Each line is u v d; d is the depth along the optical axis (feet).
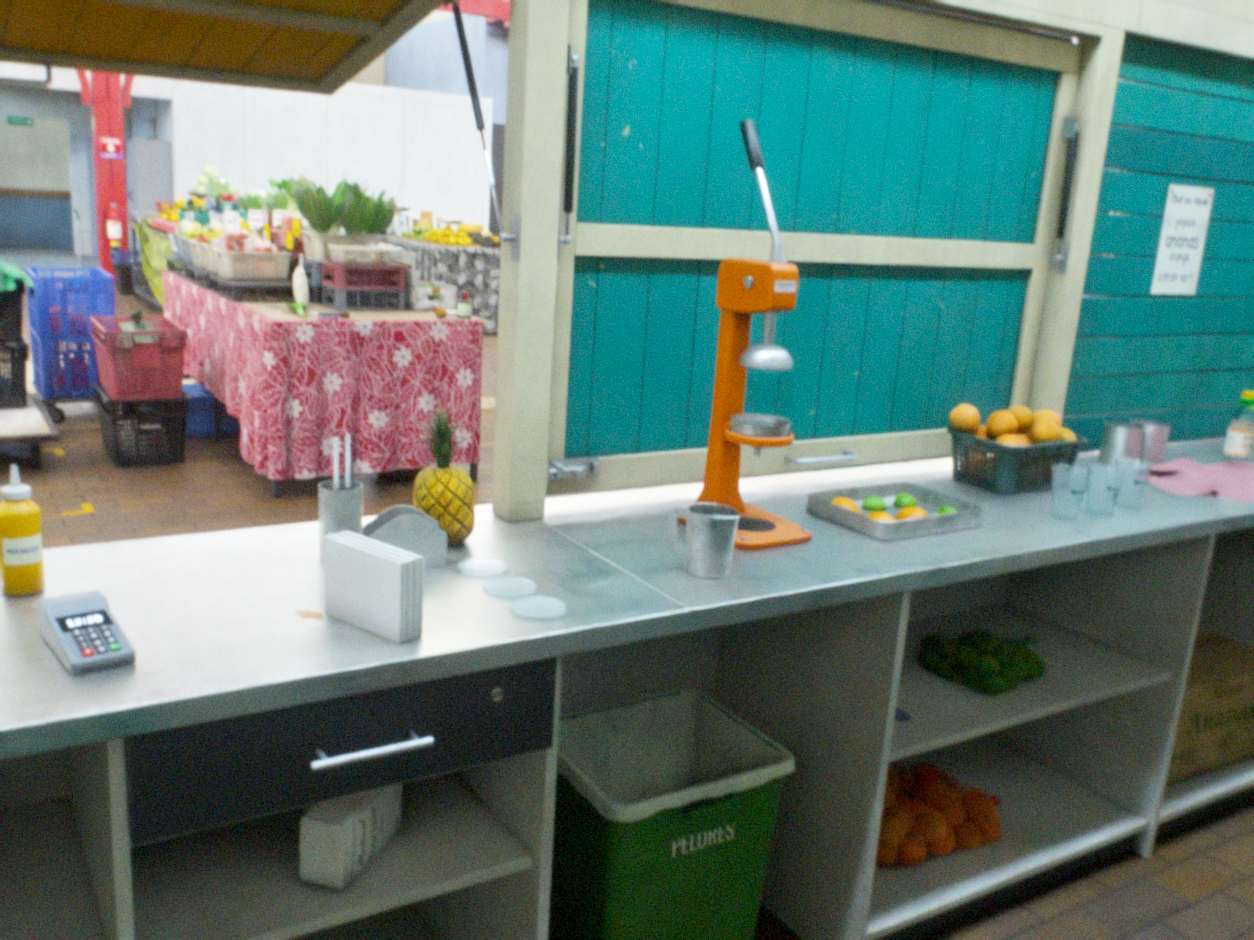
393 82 67.290
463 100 55.441
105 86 43.777
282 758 4.872
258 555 6.201
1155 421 10.167
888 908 7.882
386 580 5.121
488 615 5.561
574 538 6.871
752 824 7.031
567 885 7.067
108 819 4.686
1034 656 8.693
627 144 7.132
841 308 8.434
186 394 19.481
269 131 50.989
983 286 9.202
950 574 6.875
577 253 7.079
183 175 49.527
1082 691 8.511
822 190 8.063
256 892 5.514
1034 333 9.615
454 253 37.139
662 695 7.818
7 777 6.045
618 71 6.975
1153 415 10.764
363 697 5.010
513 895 6.202
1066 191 9.206
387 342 18.115
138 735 4.512
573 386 7.353
